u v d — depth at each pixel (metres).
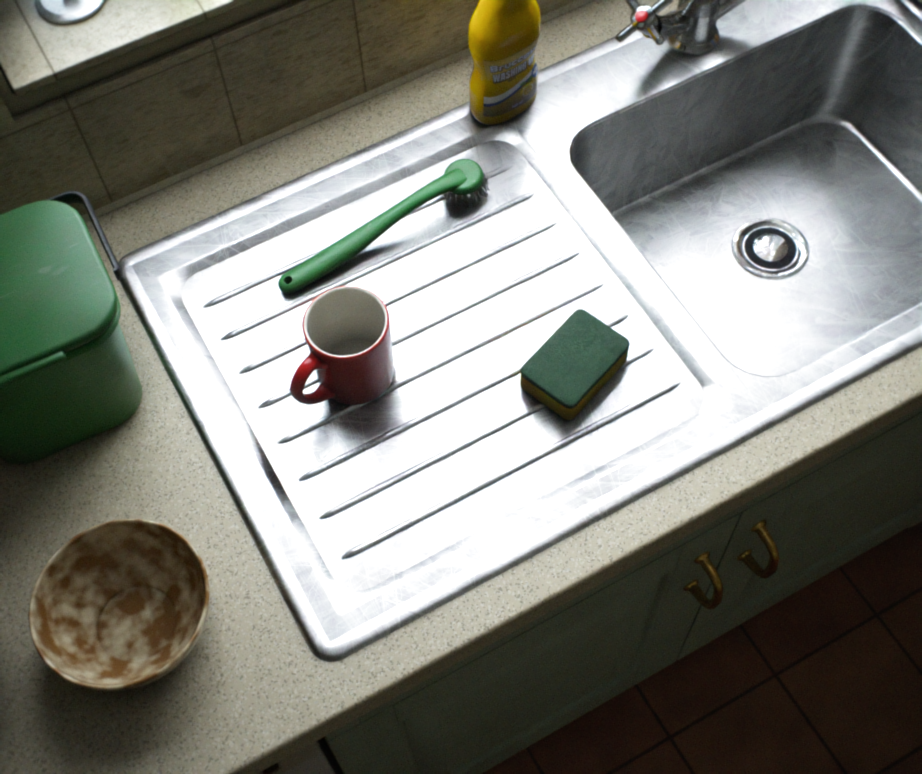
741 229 1.466
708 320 1.406
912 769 1.857
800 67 1.452
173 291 1.250
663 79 1.363
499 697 1.427
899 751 1.871
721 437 1.139
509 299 1.233
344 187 1.305
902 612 1.978
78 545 1.051
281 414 1.178
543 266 1.249
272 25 1.219
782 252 1.445
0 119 1.142
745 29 1.395
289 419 1.175
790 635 1.967
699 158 1.490
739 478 1.122
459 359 1.201
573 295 1.229
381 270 1.257
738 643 1.964
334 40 1.278
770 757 1.874
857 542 1.797
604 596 1.300
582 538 1.098
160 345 1.213
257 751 1.016
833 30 1.428
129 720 1.033
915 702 1.906
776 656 1.951
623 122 1.360
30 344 1.009
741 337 1.393
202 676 1.050
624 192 1.465
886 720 1.894
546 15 1.414
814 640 1.961
